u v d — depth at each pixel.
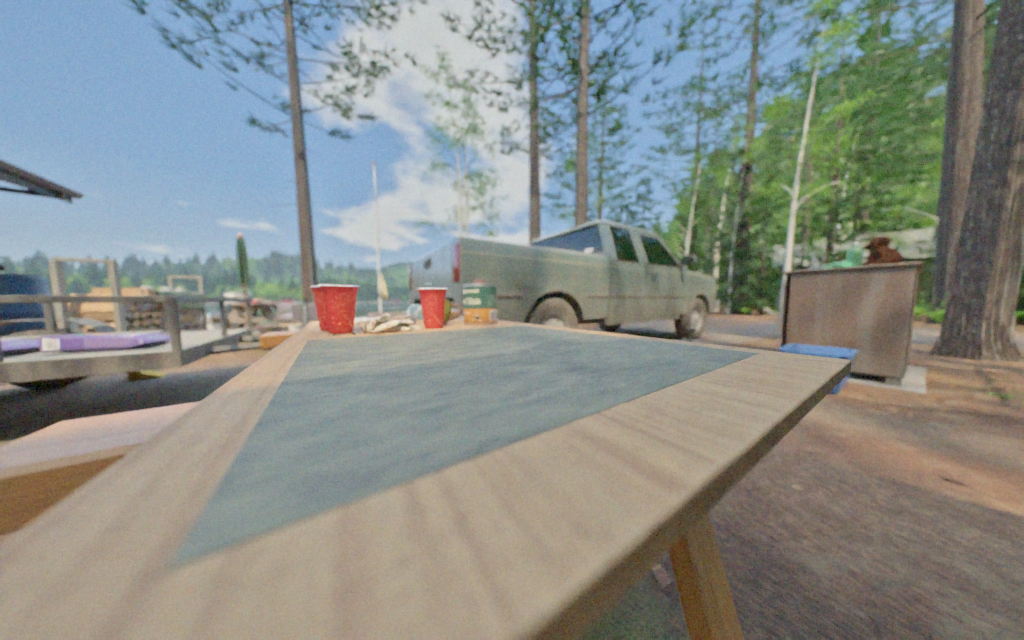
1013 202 2.972
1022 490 1.014
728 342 4.560
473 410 0.176
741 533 0.836
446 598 0.065
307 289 9.209
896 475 1.105
